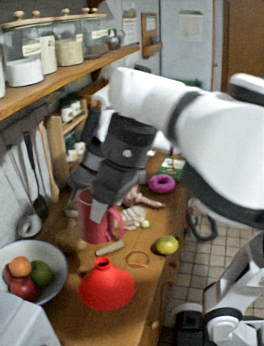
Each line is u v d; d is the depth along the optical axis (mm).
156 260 834
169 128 290
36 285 706
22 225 884
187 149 270
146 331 874
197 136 254
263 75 765
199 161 255
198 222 2278
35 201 907
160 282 1027
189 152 267
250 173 234
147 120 397
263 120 220
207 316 890
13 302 372
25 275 675
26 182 931
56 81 671
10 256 781
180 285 1749
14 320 347
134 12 1760
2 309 359
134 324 646
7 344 312
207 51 2506
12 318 351
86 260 840
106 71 1469
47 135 1017
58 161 1061
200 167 255
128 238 921
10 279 690
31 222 901
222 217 253
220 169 246
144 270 802
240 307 867
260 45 2770
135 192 1012
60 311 679
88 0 1121
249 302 849
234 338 981
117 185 519
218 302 872
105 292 689
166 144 813
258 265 813
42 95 620
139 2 1849
